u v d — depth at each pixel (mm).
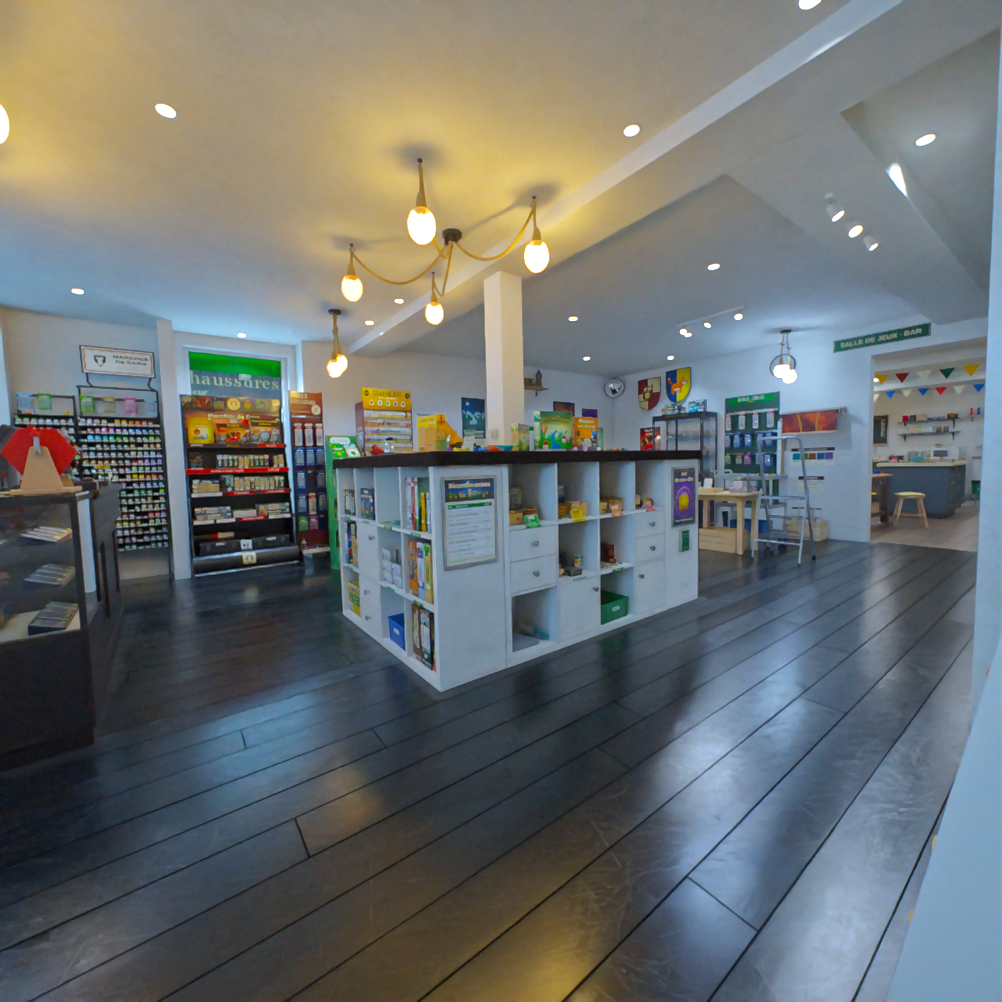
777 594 3517
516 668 2361
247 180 2295
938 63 1791
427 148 2097
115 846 1300
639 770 1562
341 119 1909
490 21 1503
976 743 526
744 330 5485
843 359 5579
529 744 1723
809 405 5901
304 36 1538
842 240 2890
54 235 2775
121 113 1848
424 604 2227
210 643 2815
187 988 938
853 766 1554
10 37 1516
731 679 2186
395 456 2350
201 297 3824
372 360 5681
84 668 1762
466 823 1351
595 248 3273
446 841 1288
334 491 4827
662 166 2115
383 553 2670
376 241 2950
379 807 1423
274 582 4291
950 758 1582
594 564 2793
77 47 1557
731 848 1241
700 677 2214
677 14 1495
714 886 1131
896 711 1878
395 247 3038
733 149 2011
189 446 4524
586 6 1461
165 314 4214
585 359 6825
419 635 2362
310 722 1910
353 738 1789
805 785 1470
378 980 943
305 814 1402
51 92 1738
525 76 1720
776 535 4896
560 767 1590
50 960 999
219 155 2108
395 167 2225
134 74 1668
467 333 5314
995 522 840
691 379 7186
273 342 5234
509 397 3301
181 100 1791
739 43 1606
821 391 5784
